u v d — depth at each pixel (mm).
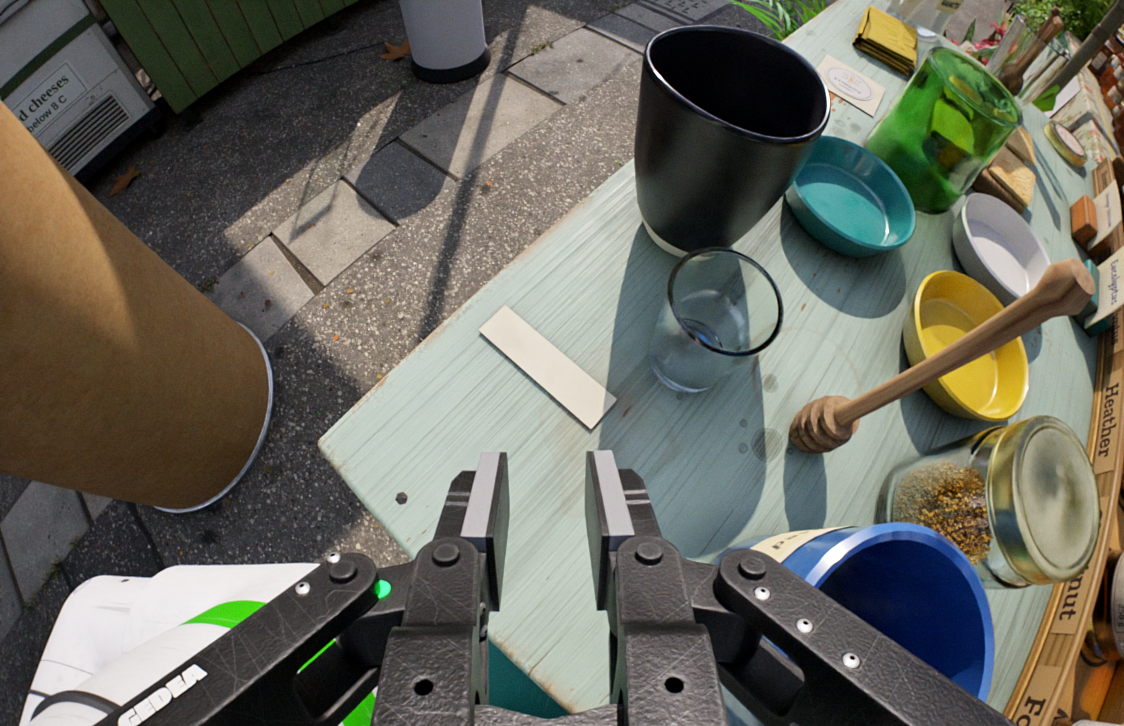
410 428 207
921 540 105
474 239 1287
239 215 1355
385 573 80
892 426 204
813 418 180
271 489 1005
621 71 1620
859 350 222
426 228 1306
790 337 225
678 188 184
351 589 69
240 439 966
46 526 926
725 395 213
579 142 1447
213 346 872
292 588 68
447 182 1381
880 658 50
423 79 1595
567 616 175
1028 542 103
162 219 1369
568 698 161
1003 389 198
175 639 133
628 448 203
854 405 159
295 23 1620
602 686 163
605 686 163
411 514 192
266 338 1172
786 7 1941
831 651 53
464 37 1455
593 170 1394
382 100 1565
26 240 411
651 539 82
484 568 83
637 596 69
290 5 1542
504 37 1728
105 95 1239
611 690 69
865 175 260
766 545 149
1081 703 123
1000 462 121
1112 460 163
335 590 69
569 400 211
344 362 1138
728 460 200
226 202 1383
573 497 195
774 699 64
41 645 778
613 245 247
